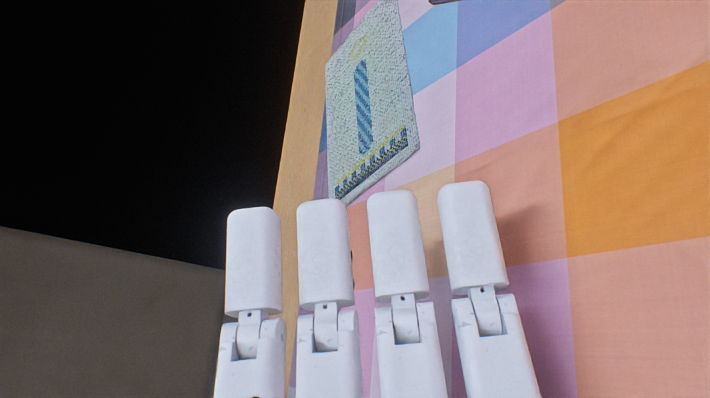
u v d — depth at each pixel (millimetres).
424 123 222
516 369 106
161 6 681
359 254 237
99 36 759
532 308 149
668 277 120
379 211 127
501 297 118
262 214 131
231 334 121
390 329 114
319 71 348
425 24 245
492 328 115
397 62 255
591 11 162
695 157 123
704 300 113
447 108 211
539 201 158
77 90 923
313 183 305
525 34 184
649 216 128
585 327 134
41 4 702
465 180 189
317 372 111
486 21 205
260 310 123
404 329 116
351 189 259
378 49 276
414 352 110
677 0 138
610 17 155
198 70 822
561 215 150
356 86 287
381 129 250
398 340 117
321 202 130
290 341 274
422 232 202
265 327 121
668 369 115
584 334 134
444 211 127
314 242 126
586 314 135
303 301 121
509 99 182
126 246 2219
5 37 786
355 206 253
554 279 146
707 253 115
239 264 126
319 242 126
